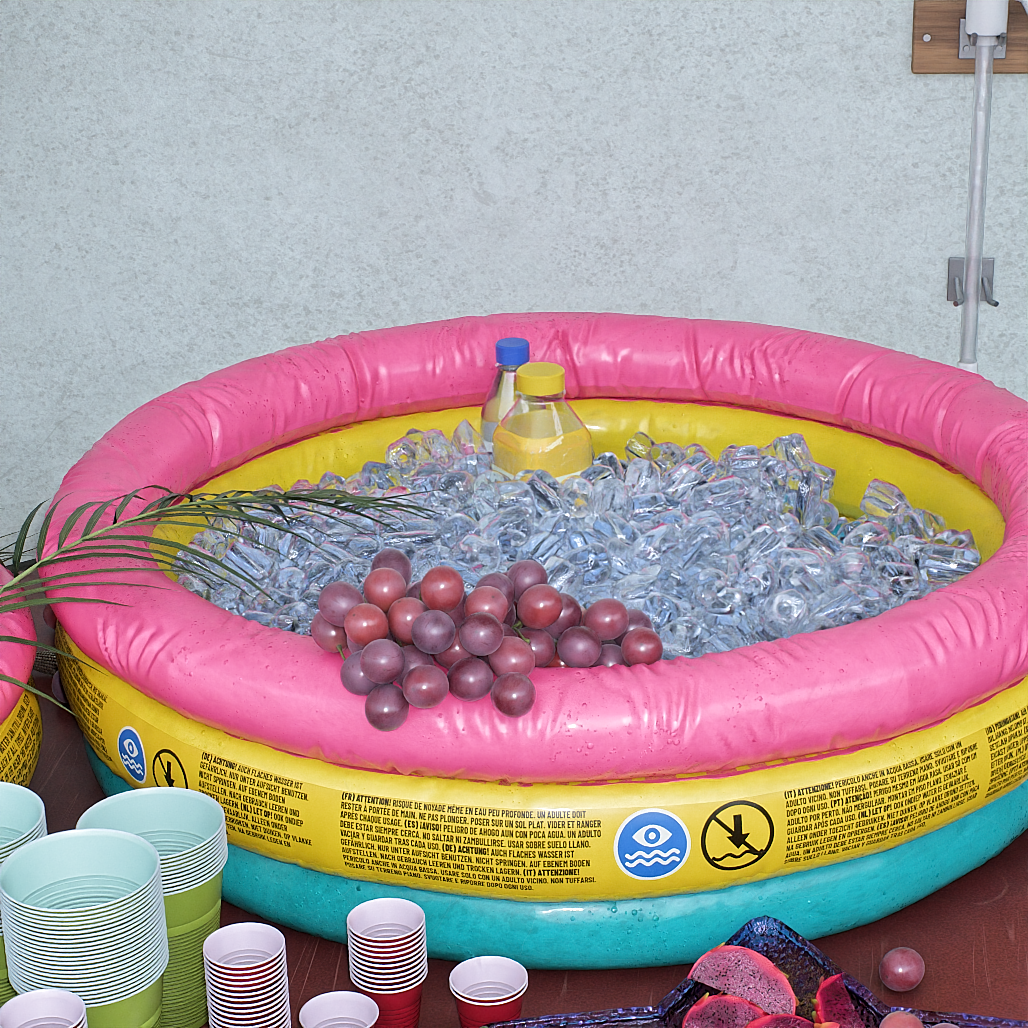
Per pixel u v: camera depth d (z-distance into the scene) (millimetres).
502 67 2359
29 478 2580
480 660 1566
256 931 1526
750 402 2264
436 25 2350
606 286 2431
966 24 2245
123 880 1503
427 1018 1628
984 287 2354
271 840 1670
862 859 1686
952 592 1699
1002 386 2426
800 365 2216
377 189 2419
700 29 2324
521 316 2311
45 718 2059
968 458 2047
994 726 1699
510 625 1644
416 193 2416
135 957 1442
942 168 2350
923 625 1644
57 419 2550
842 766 1632
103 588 1754
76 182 2450
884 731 1628
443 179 2407
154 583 1752
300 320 2480
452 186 2409
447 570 1576
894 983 1630
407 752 1590
